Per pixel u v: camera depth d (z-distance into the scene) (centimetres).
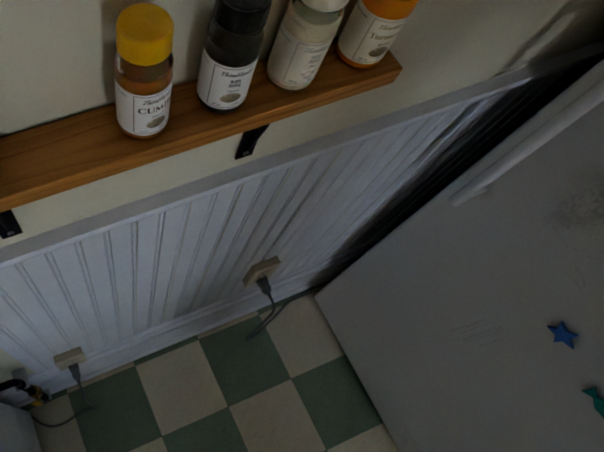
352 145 69.7
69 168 37.8
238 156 58.2
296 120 57.0
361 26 39.3
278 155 62.6
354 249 143.6
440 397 113.6
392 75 43.7
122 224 58.6
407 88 61.3
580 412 80.2
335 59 43.4
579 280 72.7
